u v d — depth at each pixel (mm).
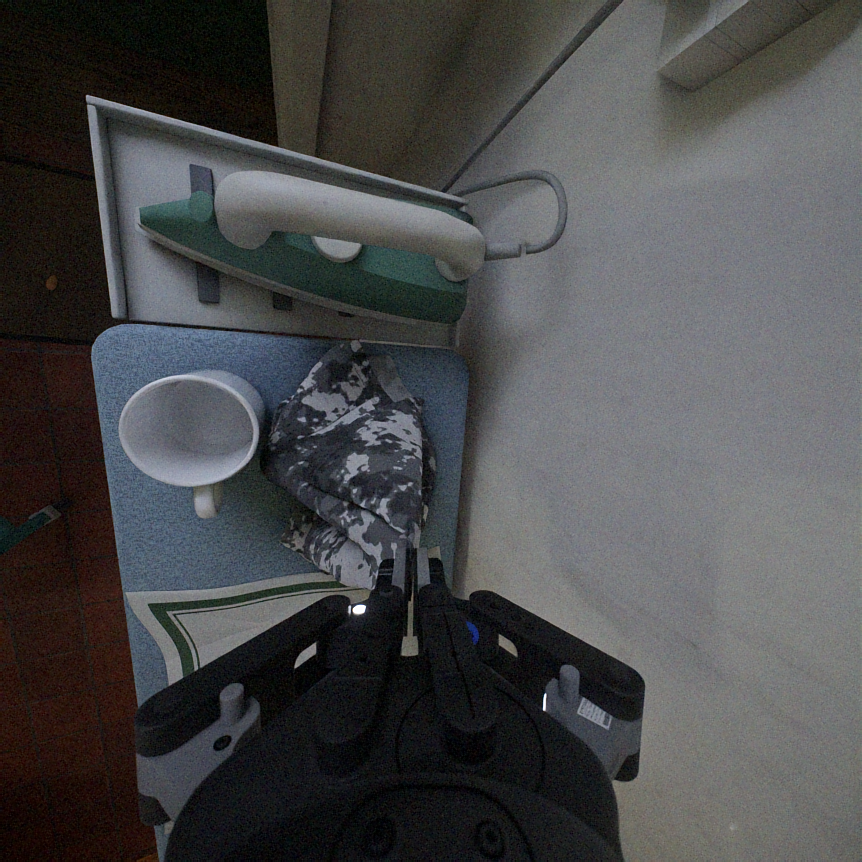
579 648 104
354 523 206
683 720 226
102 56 825
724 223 200
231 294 324
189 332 298
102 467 993
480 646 123
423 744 75
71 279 883
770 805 185
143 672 339
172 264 303
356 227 228
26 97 793
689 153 216
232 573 352
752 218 187
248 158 308
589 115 288
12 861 1116
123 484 301
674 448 228
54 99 810
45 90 802
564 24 312
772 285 180
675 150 224
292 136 716
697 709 218
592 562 293
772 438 181
